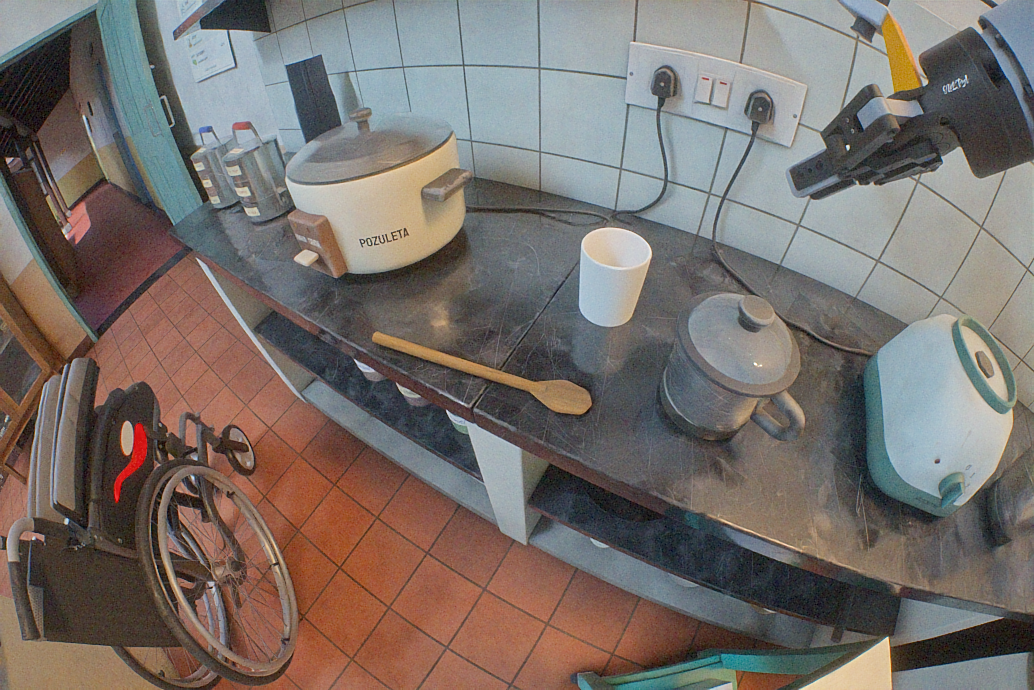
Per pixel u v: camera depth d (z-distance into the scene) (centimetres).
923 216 32.9
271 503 109.3
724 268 52.8
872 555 24.3
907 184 32.3
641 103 47.8
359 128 45.5
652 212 60.5
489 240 58.8
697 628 81.4
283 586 88.6
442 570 97.4
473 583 94.9
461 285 52.0
